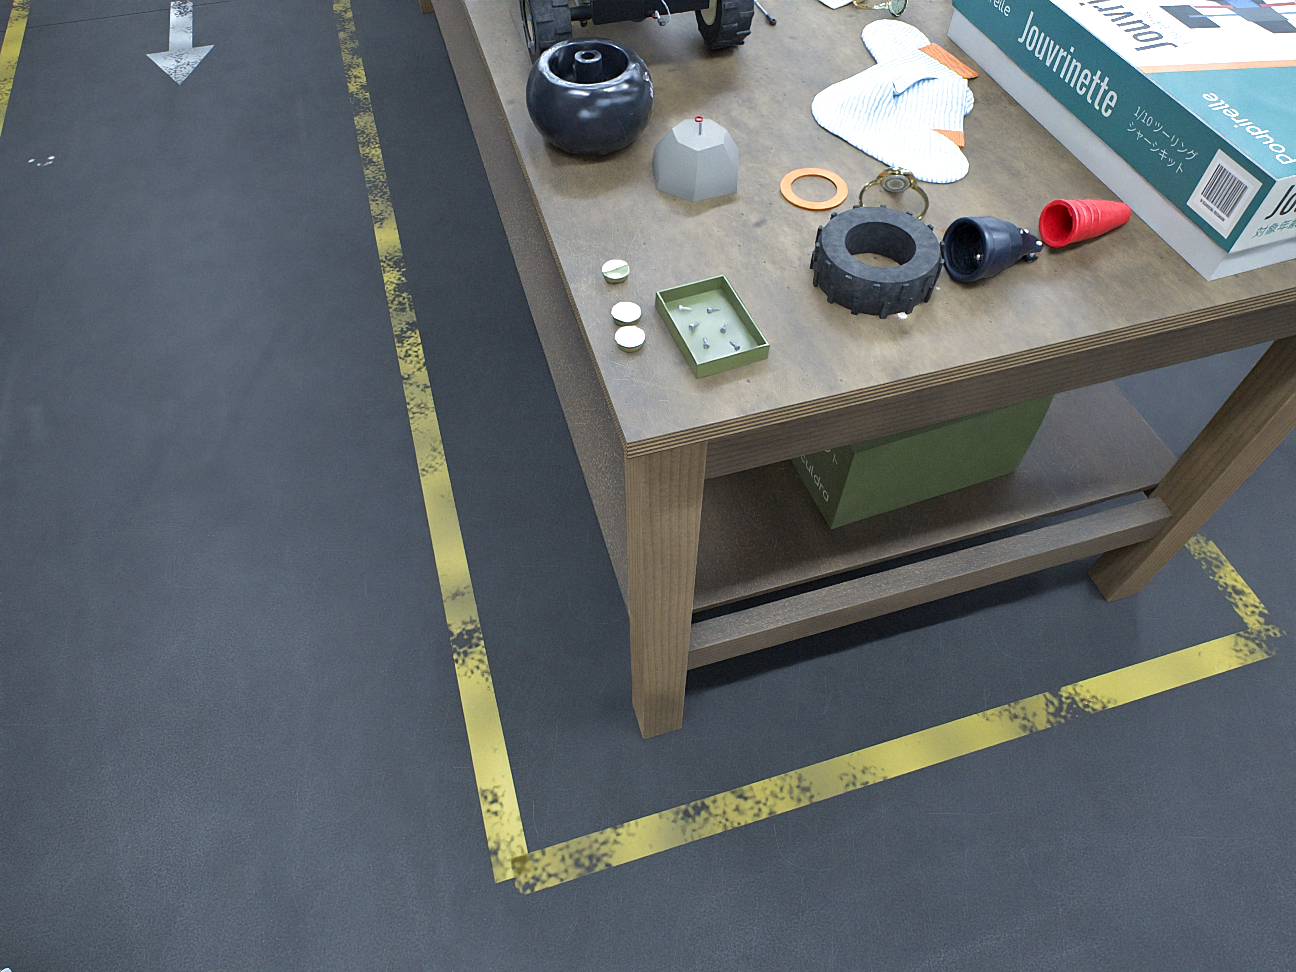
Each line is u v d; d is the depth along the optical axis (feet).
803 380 2.299
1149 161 2.602
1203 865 3.881
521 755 4.162
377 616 4.592
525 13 3.097
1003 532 4.909
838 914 3.761
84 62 7.818
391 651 4.476
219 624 4.563
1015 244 2.445
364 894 3.803
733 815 4.001
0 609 4.611
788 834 3.954
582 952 3.673
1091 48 2.697
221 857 3.891
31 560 4.788
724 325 2.386
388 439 5.291
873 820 3.991
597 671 4.414
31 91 7.538
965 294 2.495
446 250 6.320
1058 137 2.936
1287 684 4.382
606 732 4.229
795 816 4.000
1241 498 5.050
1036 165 2.859
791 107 3.055
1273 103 2.446
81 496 5.039
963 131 2.957
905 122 2.957
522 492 5.063
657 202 2.740
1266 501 5.038
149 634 4.528
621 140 2.787
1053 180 2.811
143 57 7.870
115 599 4.648
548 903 3.784
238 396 5.492
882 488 3.802
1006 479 4.107
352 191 6.725
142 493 5.053
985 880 3.842
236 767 4.126
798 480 4.101
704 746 4.190
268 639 4.513
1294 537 4.894
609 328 2.411
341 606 4.626
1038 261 2.579
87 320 5.888
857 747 4.189
